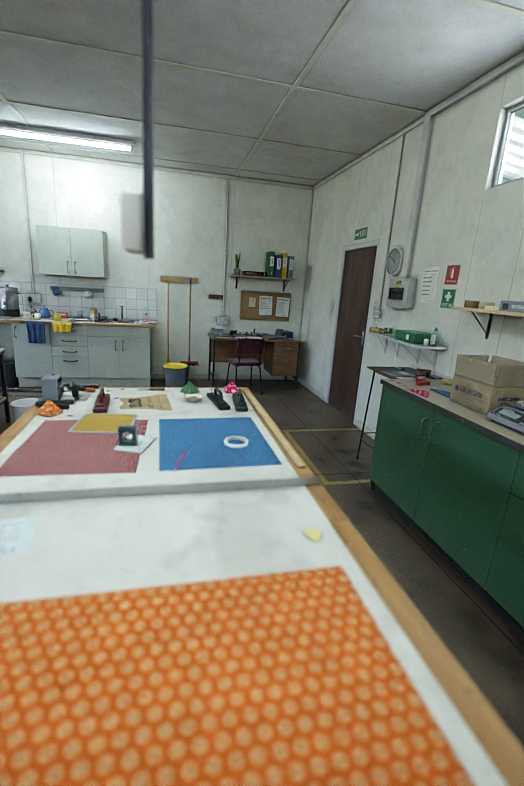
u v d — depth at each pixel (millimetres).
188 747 512
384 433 2815
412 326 3468
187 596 761
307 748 520
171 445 1455
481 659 1664
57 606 718
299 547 929
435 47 2369
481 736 548
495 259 2588
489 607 1952
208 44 2490
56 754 495
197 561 860
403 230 3598
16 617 689
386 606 770
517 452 1745
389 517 2691
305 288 6137
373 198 4119
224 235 5685
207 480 1217
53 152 4932
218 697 578
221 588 787
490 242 2628
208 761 499
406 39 2313
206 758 502
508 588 1788
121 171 5177
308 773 493
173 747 511
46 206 5095
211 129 3880
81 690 575
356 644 680
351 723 554
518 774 505
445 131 3050
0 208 4988
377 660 653
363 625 720
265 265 5933
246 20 2239
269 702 575
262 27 2292
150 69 834
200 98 3236
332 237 5139
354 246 4537
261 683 603
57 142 4545
